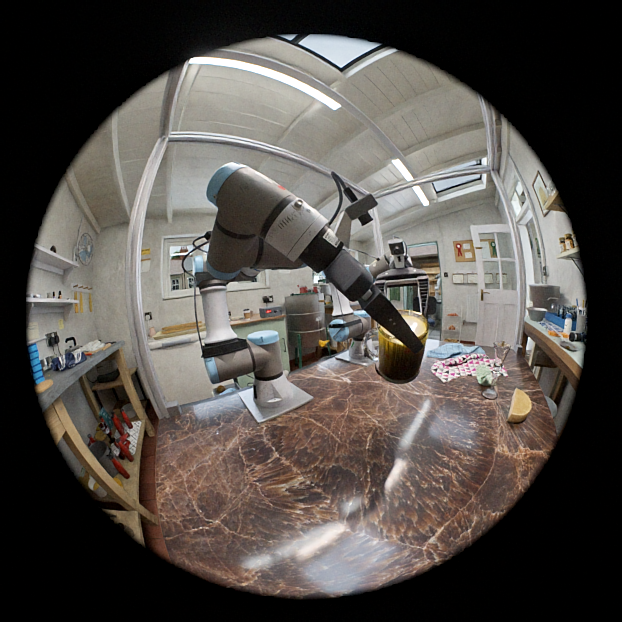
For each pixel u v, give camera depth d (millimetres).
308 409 432
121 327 1098
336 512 134
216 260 205
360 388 508
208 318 361
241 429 348
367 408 401
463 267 2051
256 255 227
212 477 190
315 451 279
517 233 283
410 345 177
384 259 461
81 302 567
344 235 166
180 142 272
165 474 154
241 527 99
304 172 1335
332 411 413
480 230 1262
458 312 2262
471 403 274
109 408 743
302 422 378
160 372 985
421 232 2550
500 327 1246
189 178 962
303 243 156
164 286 1508
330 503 154
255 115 564
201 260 339
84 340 606
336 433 327
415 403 369
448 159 850
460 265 2091
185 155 692
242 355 390
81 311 564
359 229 2931
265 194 135
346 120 683
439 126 475
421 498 113
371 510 125
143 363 312
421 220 2437
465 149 585
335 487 186
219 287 368
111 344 639
